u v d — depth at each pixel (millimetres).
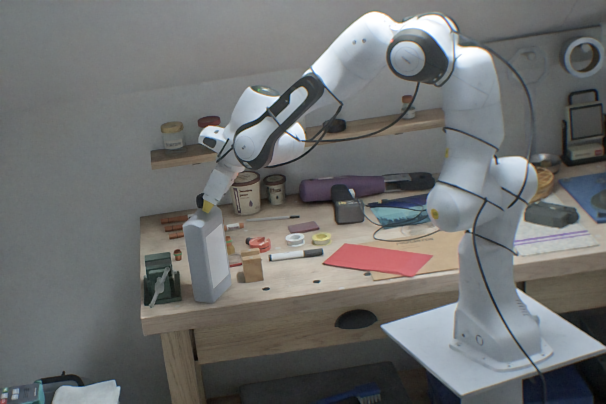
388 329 2593
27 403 2552
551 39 3092
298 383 3265
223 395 3531
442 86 2283
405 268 2729
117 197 3256
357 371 3280
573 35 3089
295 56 3047
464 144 2286
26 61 2862
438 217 2309
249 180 3141
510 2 2905
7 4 2572
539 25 3063
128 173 3228
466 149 2287
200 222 2658
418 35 2211
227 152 2582
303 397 3195
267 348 2824
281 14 2799
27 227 3285
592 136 3132
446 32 2271
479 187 2289
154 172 3230
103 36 2786
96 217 3279
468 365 2410
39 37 2747
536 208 2867
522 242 2772
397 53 2227
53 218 3276
